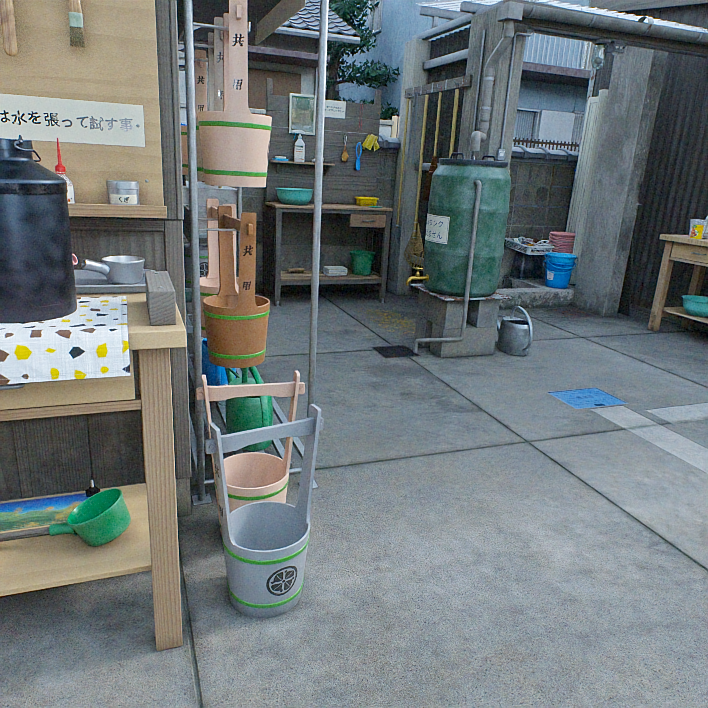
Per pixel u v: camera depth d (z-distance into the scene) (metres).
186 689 1.311
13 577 1.333
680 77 4.867
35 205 1.094
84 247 1.598
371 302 5.157
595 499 2.184
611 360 3.884
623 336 4.501
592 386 3.375
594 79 5.736
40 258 1.122
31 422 1.688
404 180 5.223
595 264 5.157
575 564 1.810
